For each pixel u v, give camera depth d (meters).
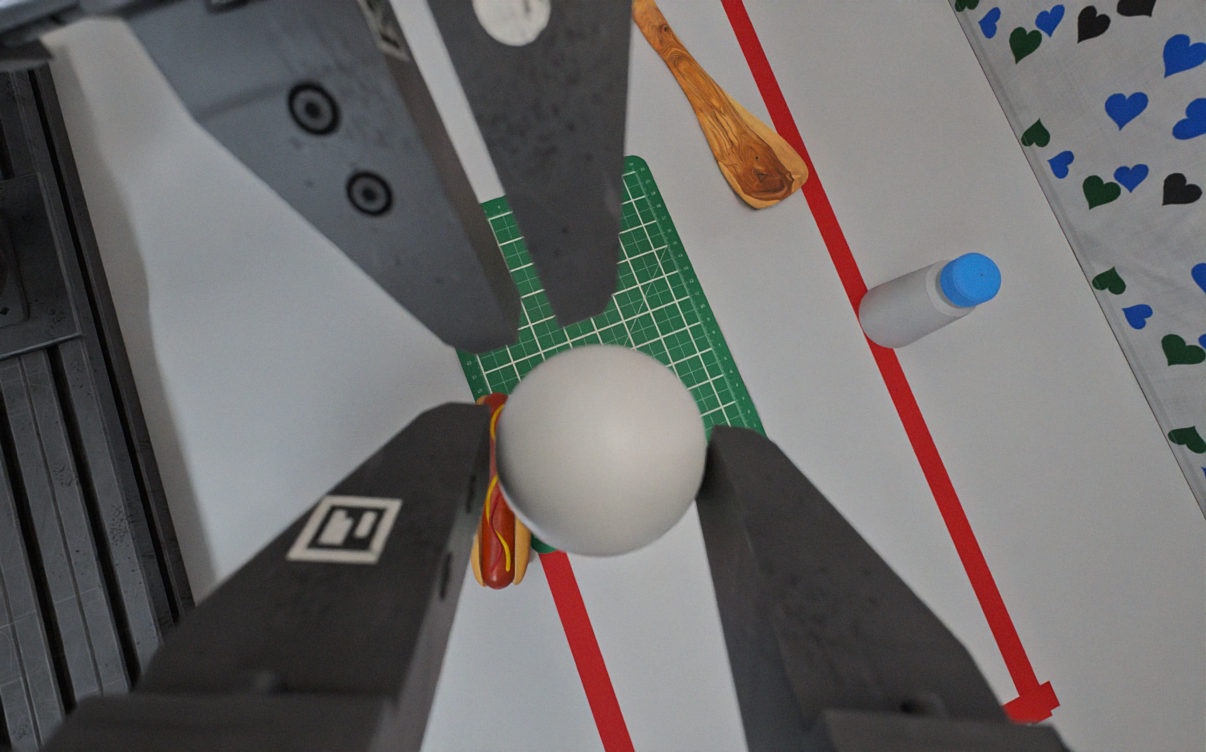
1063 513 0.474
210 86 0.085
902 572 0.449
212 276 0.426
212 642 0.073
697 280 0.467
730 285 0.474
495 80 0.089
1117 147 0.455
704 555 0.433
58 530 0.350
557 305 0.112
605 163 0.098
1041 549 0.466
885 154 0.513
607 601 0.419
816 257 0.487
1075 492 0.478
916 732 0.069
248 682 0.064
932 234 0.504
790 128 0.506
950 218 0.509
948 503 0.463
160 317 0.416
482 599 0.409
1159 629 0.466
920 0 0.547
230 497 0.401
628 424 0.102
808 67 0.519
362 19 0.082
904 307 0.426
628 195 0.473
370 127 0.090
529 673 0.405
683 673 0.417
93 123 0.435
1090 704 0.449
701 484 0.139
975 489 0.468
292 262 0.434
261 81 0.085
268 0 0.080
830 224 0.494
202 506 0.398
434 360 0.434
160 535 0.378
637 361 0.120
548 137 0.094
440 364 0.434
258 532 0.400
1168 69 0.407
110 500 0.356
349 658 0.073
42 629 0.341
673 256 0.468
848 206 0.499
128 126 0.437
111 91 0.440
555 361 0.123
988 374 0.488
